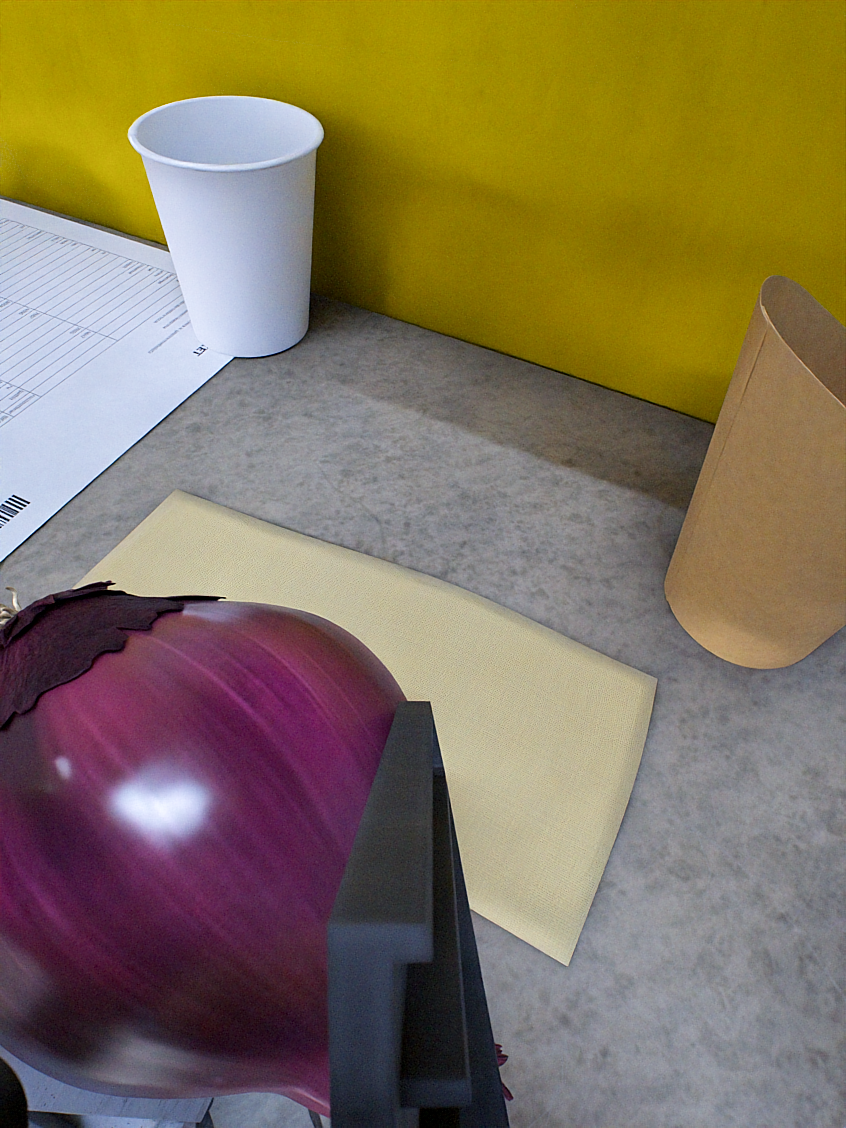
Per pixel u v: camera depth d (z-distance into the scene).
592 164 0.289
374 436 0.320
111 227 0.428
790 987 0.190
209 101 0.316
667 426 0.340
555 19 0.259
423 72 0.292
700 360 0.328
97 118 0.377
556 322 0.346
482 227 0.329
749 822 0.219
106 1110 0.497
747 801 0.224
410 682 0.241
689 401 0.345
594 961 0.192
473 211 0.325
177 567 0.264
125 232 0.426
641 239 0.302
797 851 0.214
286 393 0.335
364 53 0.297
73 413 0.315
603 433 0.333
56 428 0.308
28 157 0.417
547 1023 0.181
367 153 0.327
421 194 0.330
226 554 0.270
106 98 0.365
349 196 0.347
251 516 0.285
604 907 0.201
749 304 0.301
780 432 0.185
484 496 0.301
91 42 0.346
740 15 0.235
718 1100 0.173
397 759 0.067
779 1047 0.181
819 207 0.265
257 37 0.311
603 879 0.206
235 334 0.337
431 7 0.274
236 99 0.318
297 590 0.262
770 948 0.196
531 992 0.186
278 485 0.297
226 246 0.299
